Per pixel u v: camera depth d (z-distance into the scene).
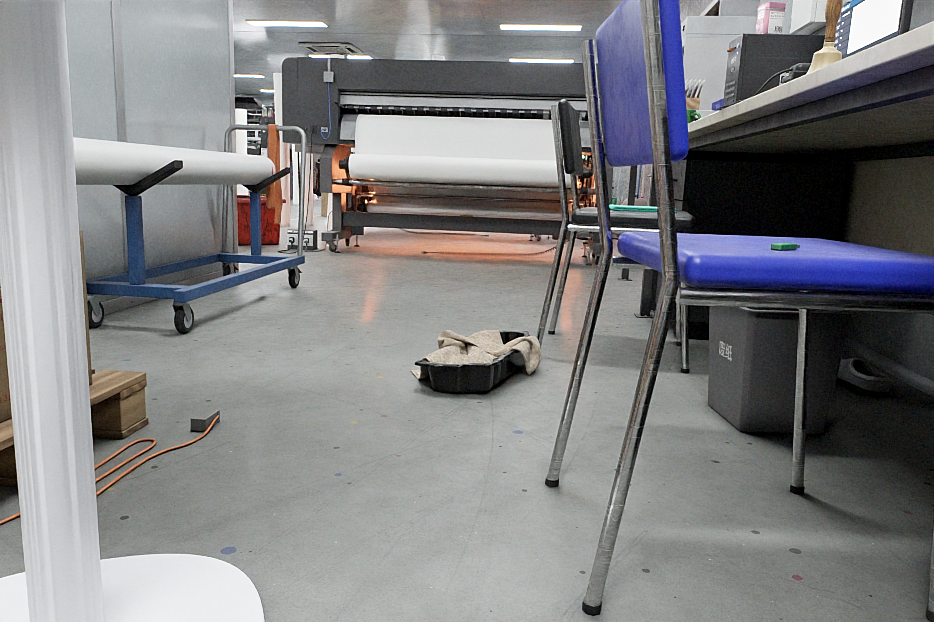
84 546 0.759
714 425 1.715
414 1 9.294
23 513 0.736
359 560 1.052
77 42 2.501
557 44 11.794
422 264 4.741
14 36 0.644
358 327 2.680
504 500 1.268
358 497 1.258
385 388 1.916
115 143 2.262
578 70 4.855
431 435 1.577
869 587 1.030
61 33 0.676
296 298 3.258
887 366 2.336
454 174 4.911
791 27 3.231
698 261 0.866
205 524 1.142
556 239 7.303
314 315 2.879
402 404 1.786
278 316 2.831
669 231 0.855
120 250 2.827
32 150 0.666
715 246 0.977
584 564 1.064
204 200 3.505
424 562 1.053
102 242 2.708
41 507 0.728
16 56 0.648
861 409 1.887
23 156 0.664
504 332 2.276
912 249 2.101
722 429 1.688
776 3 2.509
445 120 5.057
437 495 1.278
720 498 1.309
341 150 5.313
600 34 1.122
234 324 2.652
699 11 5.733
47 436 0.716
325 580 0.996
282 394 1.831
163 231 3.141
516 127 4.983
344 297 3.334
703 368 2.258
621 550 1.109
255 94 20.972
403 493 1.281
